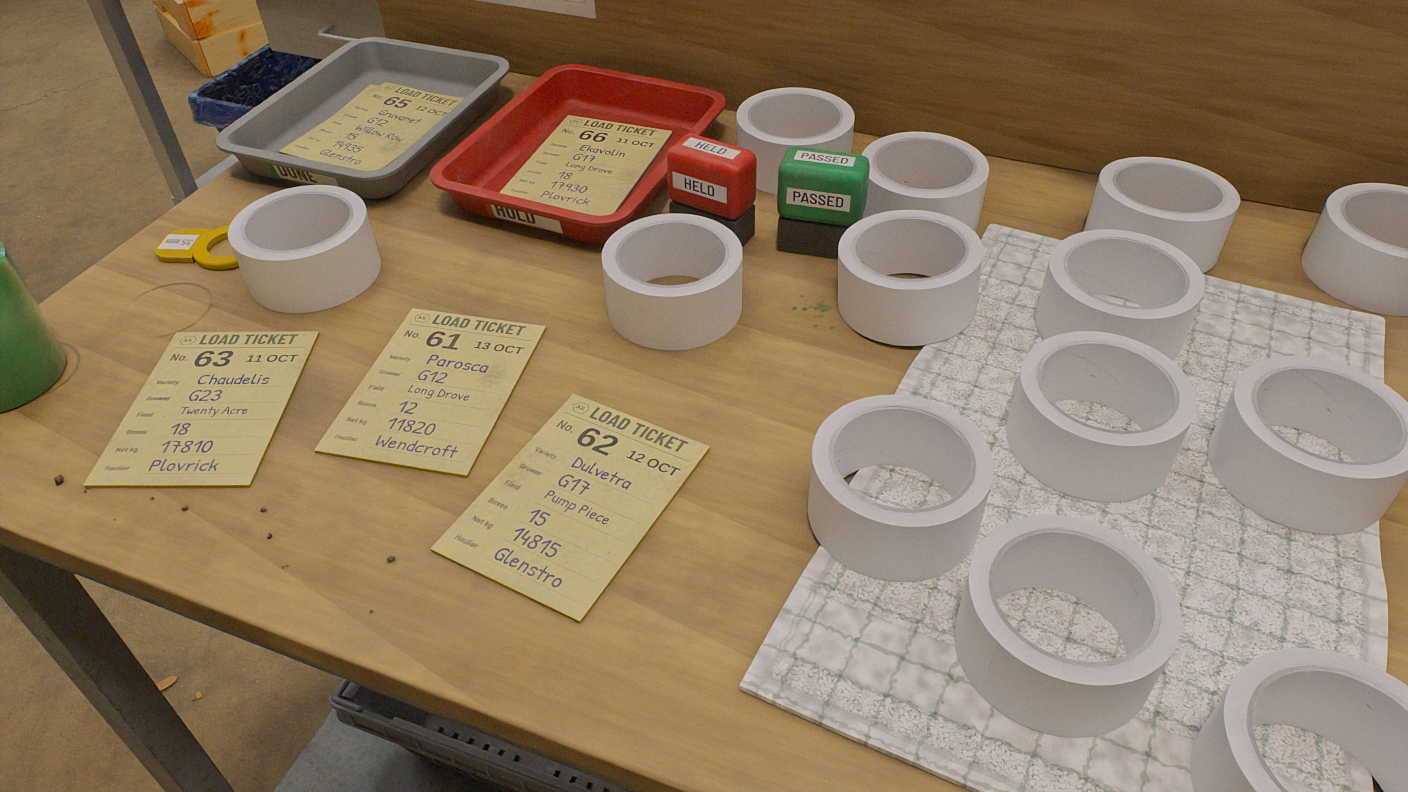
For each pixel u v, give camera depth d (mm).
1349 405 611
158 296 775
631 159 895
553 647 543
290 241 807
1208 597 551
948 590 558
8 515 618
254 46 3069
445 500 620
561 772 1192
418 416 670
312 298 749
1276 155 806
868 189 793
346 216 790
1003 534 524
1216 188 767
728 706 516
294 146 919
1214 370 684
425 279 784
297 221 800
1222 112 801
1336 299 743
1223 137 813
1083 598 550
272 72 2220
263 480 635
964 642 514
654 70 972
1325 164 797
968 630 505
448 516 611
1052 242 795
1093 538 521
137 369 714
